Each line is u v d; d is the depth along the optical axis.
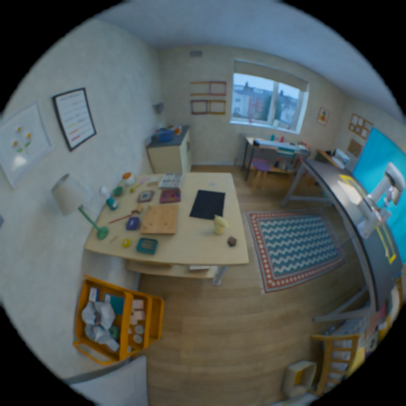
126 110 0.862
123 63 0.527
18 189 0.145
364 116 0.654
